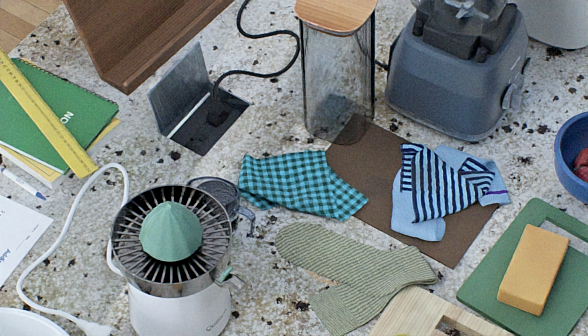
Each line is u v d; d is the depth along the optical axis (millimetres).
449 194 1945
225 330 1822
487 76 1908
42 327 1703
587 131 1982
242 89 2091
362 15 1827
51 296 1859
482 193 1929
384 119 2049
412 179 1965
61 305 1850
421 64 1940
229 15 2190
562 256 1842
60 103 2038
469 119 1964
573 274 1860
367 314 1828
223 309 1782
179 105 2057
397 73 1982
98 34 2066
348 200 1949
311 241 1905
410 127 2039
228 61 2127
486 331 1793
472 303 1833
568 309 1825
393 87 2010
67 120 2017
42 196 1958
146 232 1664
